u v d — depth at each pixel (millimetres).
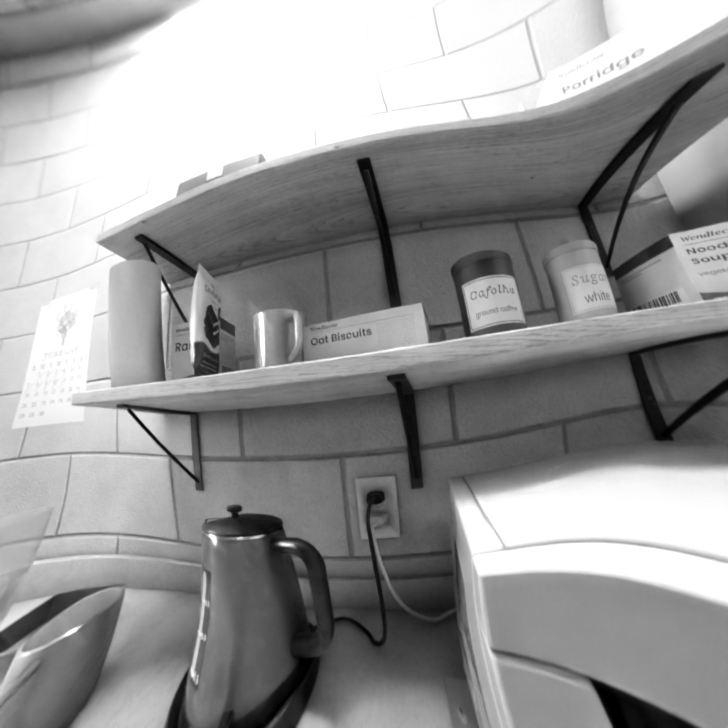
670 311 279
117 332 481
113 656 437
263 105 854
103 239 525
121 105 1075
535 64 663
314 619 457
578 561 136
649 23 462
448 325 577
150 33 1128
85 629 377
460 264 430
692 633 123
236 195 495
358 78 790
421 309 420
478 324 403
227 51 989
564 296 394
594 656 126
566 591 131
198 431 647
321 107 789
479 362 357
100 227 919
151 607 518
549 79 493
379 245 643
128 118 1044
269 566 357
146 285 517
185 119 945
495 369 432
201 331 444
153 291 532
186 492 623
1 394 849
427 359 334
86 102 1132
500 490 306
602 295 358
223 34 1017
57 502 705
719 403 439
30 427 790
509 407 521
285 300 663
